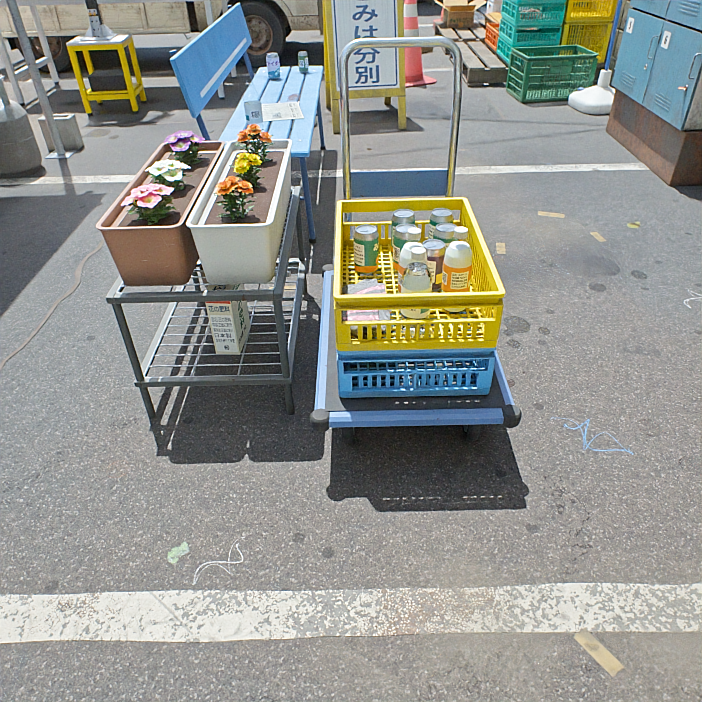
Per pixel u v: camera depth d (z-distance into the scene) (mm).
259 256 1389
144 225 1408
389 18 3543
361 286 1417
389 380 1373
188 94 2037
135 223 1418
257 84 3014
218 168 1636
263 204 1494
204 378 1577
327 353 1548
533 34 4439
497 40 4941
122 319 1455
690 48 2670
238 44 2930
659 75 2945
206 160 1770
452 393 1386
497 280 1263
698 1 2598
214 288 1566
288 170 1777
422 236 1690
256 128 1674
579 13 4356
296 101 2733
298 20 5117
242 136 1673
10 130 3082
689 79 2683
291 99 2755
